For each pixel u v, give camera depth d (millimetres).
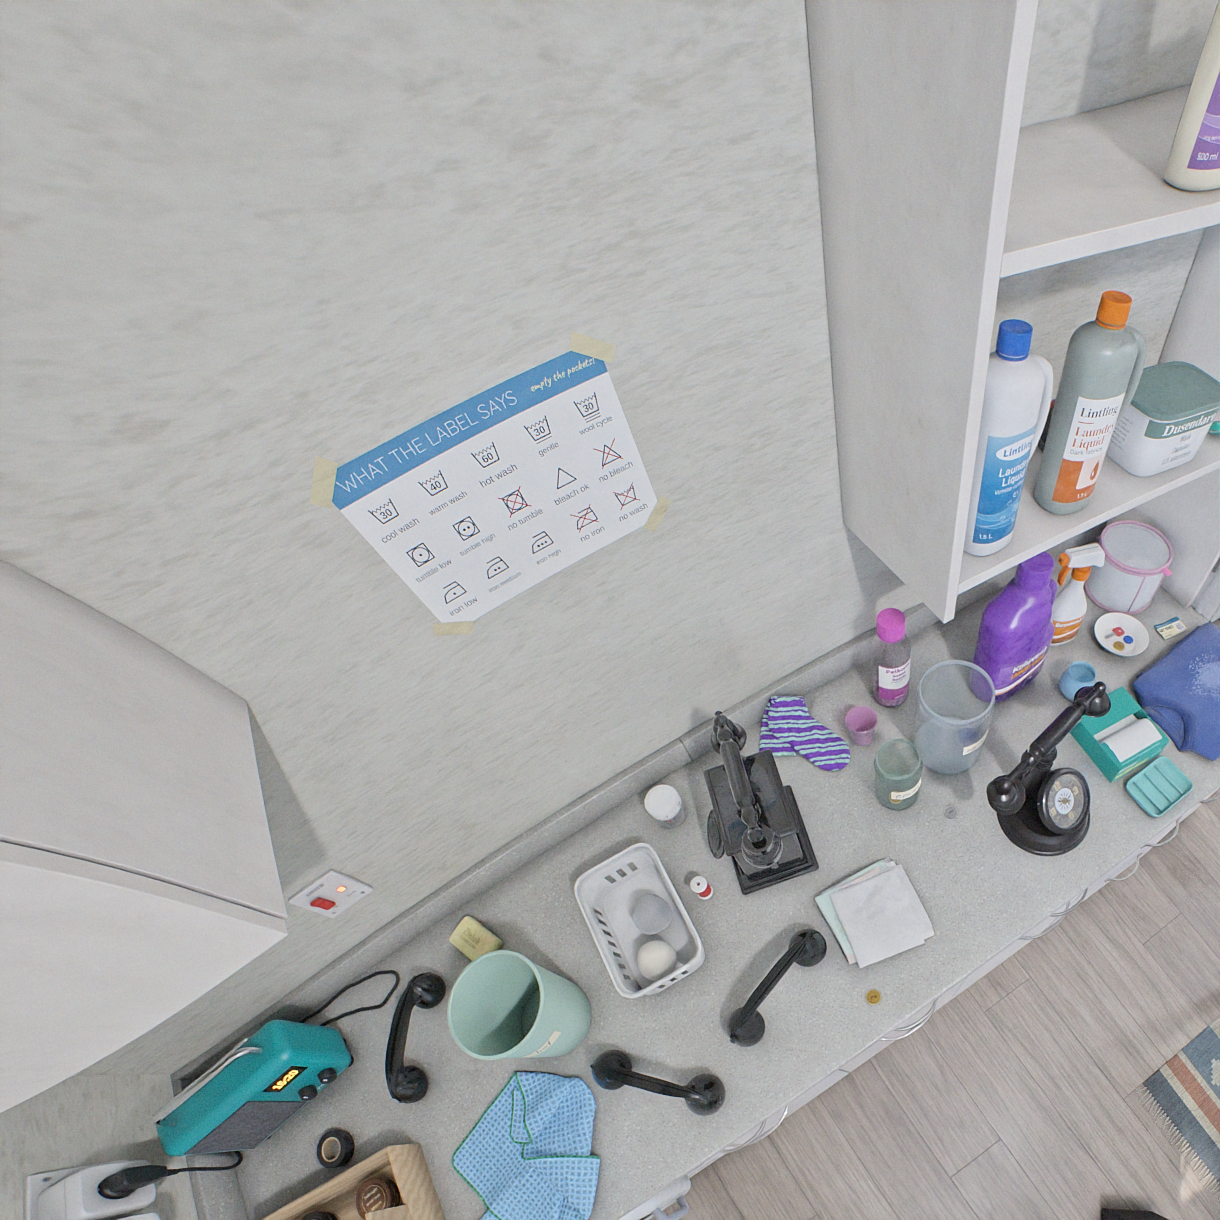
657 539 708
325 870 761
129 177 298
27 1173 639
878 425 643
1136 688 1126
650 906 930
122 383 337
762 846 796
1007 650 984
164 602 424
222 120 298
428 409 446
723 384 592
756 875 985
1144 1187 1650
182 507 390
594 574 693
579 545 648
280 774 612
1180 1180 1654
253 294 338
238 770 467
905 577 806
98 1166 660
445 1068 902
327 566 489
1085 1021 1820
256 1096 754
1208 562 1106
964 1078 1765
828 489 800
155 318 327
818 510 821
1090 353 580
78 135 288
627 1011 937
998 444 602
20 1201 624
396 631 586
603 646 790
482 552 582
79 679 358
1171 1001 1837
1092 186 454
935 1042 1802
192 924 364
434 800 805
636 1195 842
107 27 277
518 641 700
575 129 362
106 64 281
